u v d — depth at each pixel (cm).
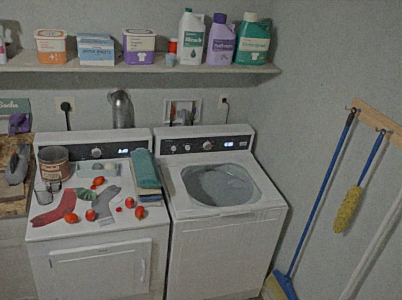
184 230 181.7
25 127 205.4
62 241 161.6
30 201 185.9
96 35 183.3
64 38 165.1
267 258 218.8
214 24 186.3
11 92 195.4
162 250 185.6
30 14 176.7
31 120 207.9
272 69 202.1
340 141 152.5
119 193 187.6
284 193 211.9
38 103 203.4
